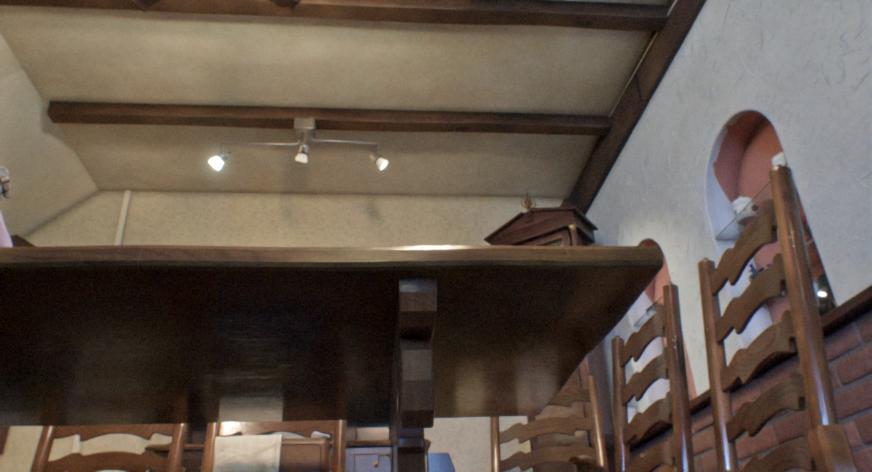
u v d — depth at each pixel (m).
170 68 2.744
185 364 1.238
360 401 1.503
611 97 3.009
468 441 3.063
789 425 1.797
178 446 1.823
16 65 2.684
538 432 2.522
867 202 1.557
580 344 1.226
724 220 2.283
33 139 2.987
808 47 1.769
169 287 0.948
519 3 2.487
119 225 3.403
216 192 3.558
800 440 1.038
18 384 1.303
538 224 3.163
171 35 2.589
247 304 1.010
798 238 1.064
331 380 1.358
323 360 1.248
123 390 1.363
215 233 3.447
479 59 2.767
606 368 3.225
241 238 3.446
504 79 2.878
